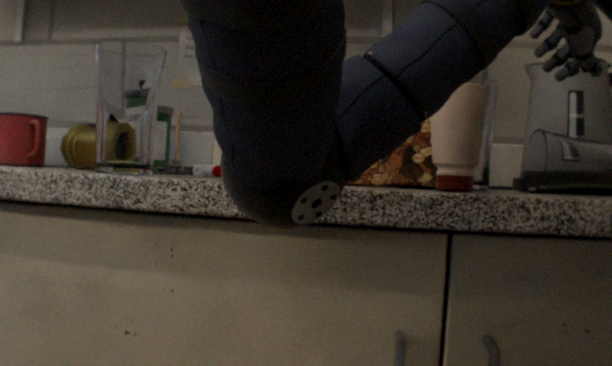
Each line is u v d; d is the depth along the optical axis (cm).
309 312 50.7
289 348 50.9
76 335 54.6
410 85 37.2
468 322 48.4
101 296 54.2
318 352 50.5
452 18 37.3
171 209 51.1
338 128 37.5
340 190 37.7
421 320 49.1
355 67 38.4
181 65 114.6
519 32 39.9
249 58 26.8
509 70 104.1
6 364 56.0
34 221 55.7
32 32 121.3
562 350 46.9
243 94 28.6
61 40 120.1
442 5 37.6
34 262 55.6
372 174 60.8
